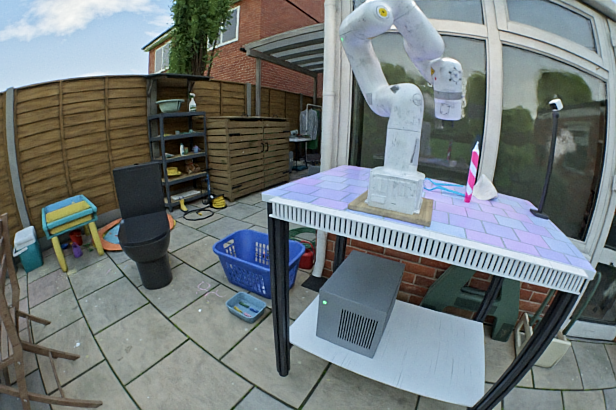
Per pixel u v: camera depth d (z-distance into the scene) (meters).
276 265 0.736
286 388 0.891
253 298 1.385
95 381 0.702
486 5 0.666
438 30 0.871
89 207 1.596
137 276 1.558
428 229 0.443
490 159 0.959
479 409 0.469
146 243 1.235
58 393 0.532
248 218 2.714
